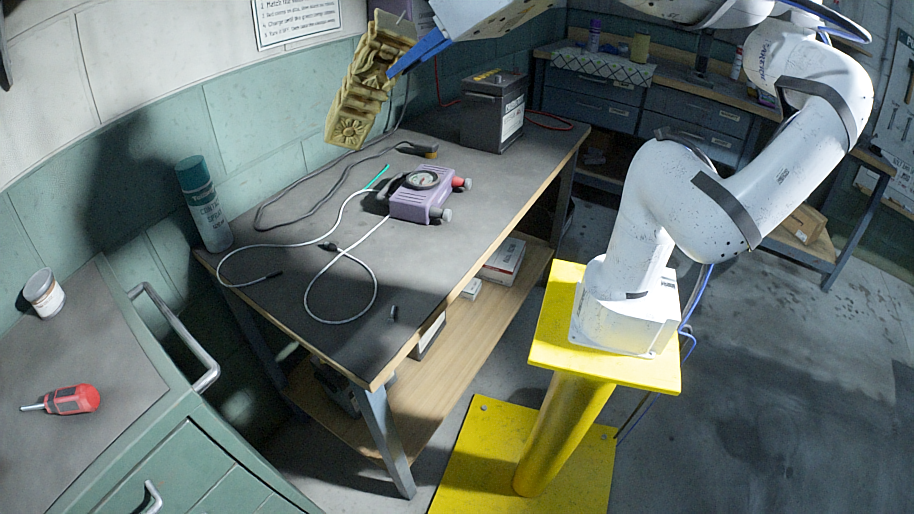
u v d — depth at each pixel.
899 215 1.551
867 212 1.320
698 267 1.870
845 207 1.847
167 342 0.714
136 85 0.503
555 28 2.253
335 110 0.434
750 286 1.738
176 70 0.565
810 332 1.443
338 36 0.891
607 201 2.381
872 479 0.731
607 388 0.568
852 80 0.199
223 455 0.397
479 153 1.067
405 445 0.937
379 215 0.817
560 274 0.616
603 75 1.830
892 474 0.688
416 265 0.693
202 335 0.805
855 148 1.223
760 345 1.423
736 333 1.493
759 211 0.262
